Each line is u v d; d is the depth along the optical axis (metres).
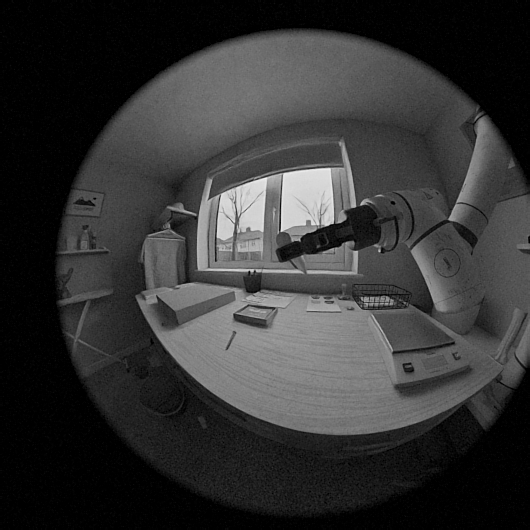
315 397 0.110
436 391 0.052
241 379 0.131
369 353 0.187
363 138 0.441
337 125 0.454
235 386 0.115
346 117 0.401
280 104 0.316
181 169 0.668
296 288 0.694
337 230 0.123
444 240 0.090
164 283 0.650
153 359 0.435
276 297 0.556
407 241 0.157
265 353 0.202
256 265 0.901
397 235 0.110
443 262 0.095
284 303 0.483
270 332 0.280
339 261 0.775
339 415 0.078
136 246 0.565
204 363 0.139
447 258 0.088
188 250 0.914
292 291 0.702
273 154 0.660
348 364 0.169
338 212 0.729
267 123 0.487
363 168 0.500
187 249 0.918
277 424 0.069
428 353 0.108
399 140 0.362
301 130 0.520
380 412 0.067
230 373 0.137
